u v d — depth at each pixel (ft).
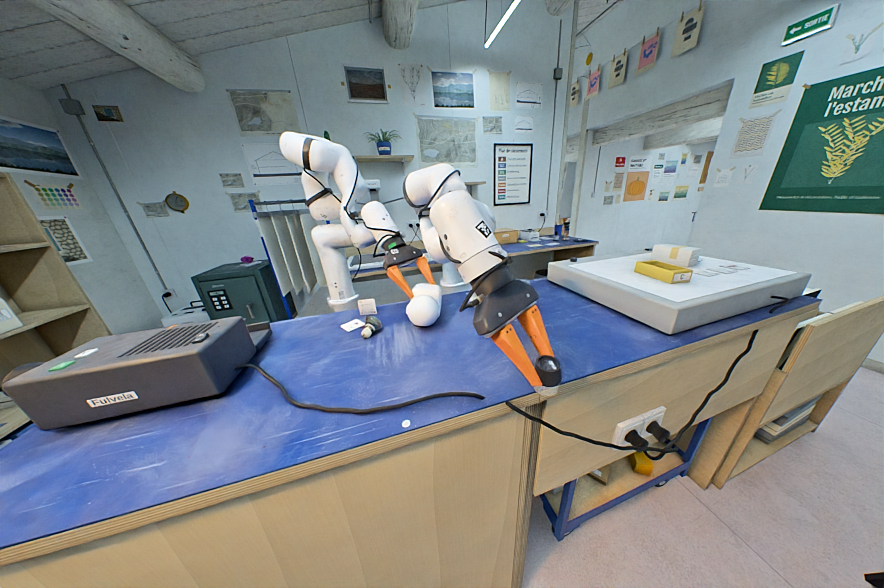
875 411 4.104
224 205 6.061
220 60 5.205
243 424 1.222
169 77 4.599
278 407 1.317
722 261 2.574
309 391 1.422
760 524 2.843
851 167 4.885
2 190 3.409
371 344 1.866
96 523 0.851
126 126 5.105
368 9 5.416
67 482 0.977
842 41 4.742
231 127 5.620
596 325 1.944
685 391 1.971
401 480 1.296
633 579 2.511
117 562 0.961
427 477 1.351
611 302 2.156
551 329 1.927
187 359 1.254
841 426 3.903
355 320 2.247
